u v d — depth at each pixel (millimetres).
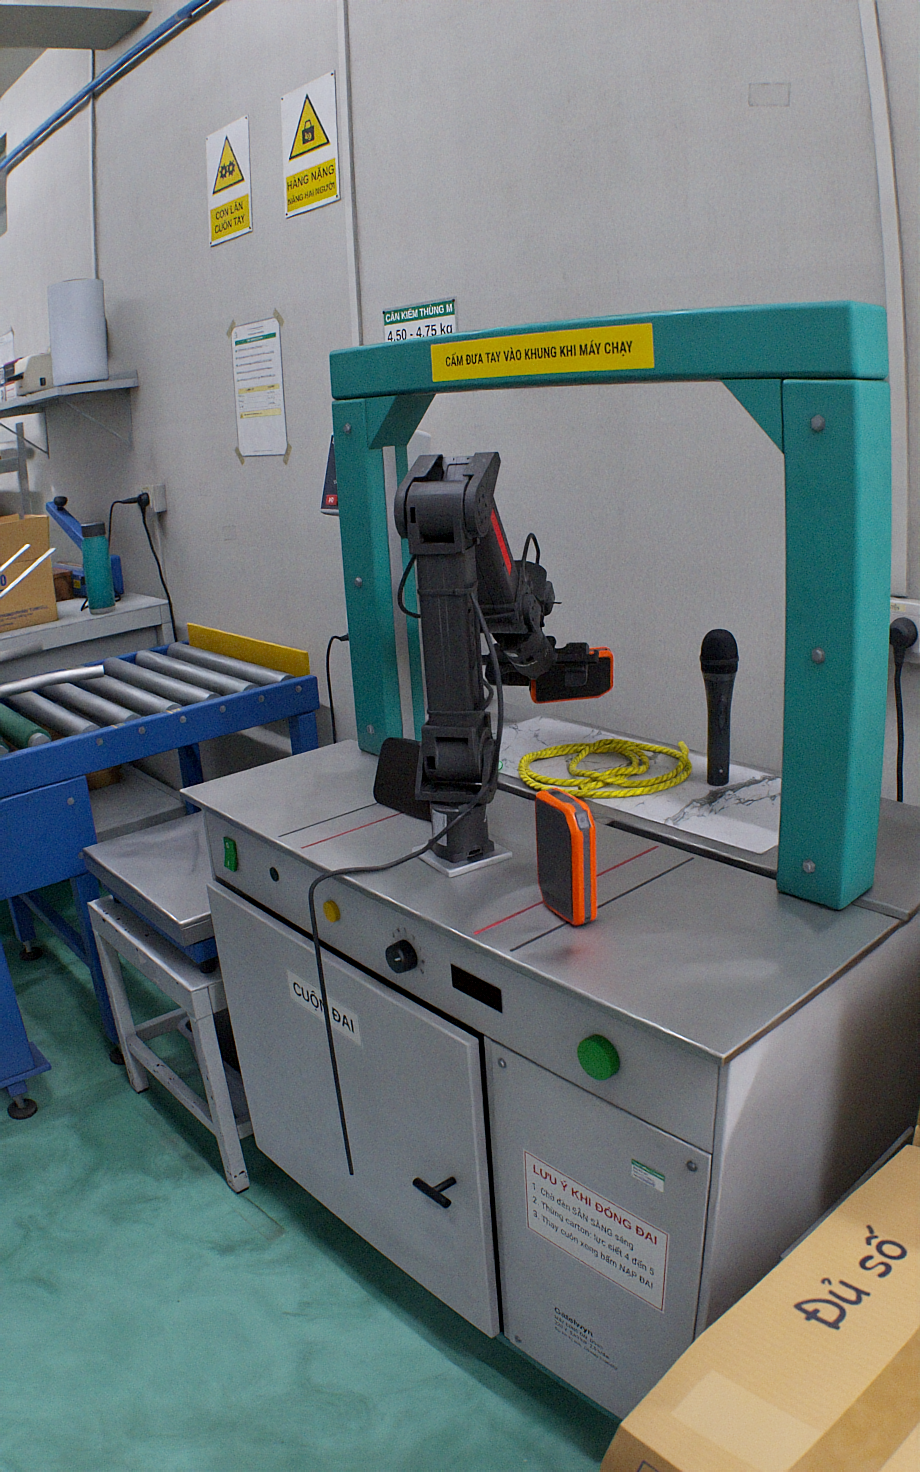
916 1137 853
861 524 893
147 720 1993
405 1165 1233
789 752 1002
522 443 1710
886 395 893
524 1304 1145
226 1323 1380
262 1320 1389
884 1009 1018
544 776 1387
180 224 2382
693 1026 834
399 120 1731
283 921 1570
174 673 2398
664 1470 556
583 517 1651
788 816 1019
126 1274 1470
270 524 2346
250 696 2139
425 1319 1394
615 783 1349
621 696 1681
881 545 924
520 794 1383
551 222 1543
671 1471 550
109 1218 1599
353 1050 1253
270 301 2157
